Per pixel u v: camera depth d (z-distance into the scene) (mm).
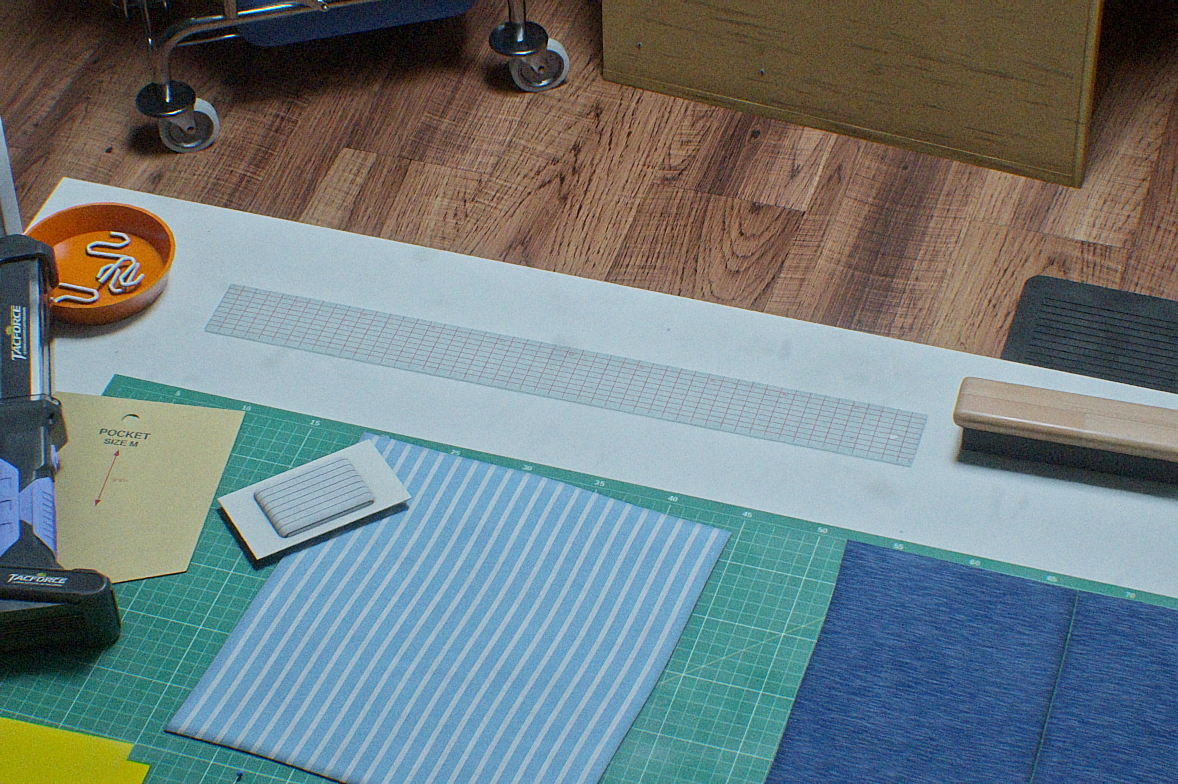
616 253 3567
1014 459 1992
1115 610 1883
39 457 1950
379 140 3738
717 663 1865
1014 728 1816
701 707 1839
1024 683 1842
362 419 2038
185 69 3857
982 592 1899
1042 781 1785
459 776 1803
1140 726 1814
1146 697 1831
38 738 1835
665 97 3784
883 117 3676
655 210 3623
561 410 2039
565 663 1867
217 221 2196
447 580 1921
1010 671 1850
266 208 3648
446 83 3818
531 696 1848
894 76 3628
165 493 1986
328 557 1939
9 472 1941
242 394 2060
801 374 2058
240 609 1910
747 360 2070
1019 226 3582
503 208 3634
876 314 3475
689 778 1799
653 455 2005
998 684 1842
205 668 1874
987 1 3502
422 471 1994
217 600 1916
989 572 1911
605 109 3770
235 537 1957
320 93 3811
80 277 2147
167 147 3740
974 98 3603
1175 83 3778
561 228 3604
